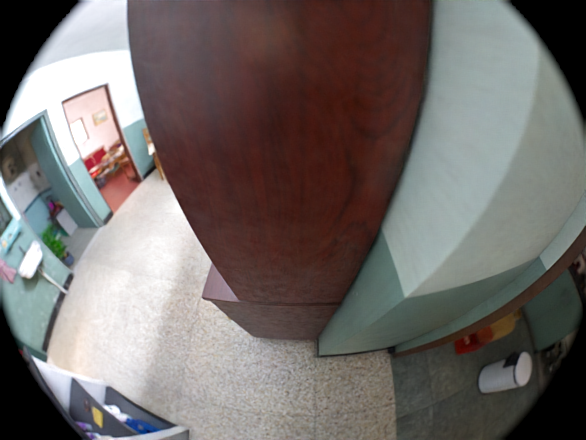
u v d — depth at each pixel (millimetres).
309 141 171
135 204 2232
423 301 208
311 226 257
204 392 748
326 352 737
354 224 252
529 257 162
